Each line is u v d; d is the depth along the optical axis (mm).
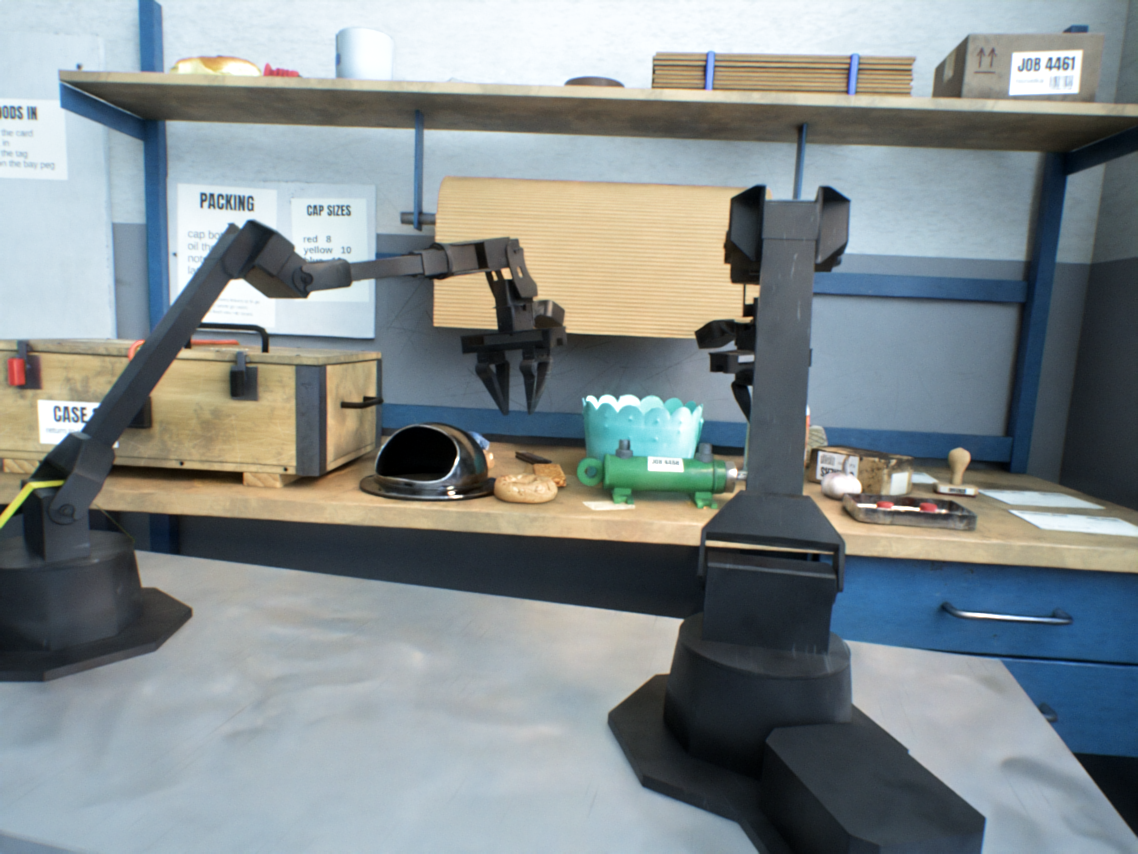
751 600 548
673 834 467
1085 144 1335
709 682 526
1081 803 519
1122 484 1344
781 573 541
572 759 543
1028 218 1463
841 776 441
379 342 1570
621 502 1064
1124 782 1298
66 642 664
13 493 1012
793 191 1340
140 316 1590
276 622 763
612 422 1168
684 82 1217
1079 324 1487
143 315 1589
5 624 648
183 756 525
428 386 1578
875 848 383
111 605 688
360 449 1218
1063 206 1456
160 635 698
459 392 1576
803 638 544
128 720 568
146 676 637
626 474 1065
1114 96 1422
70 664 633
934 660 746
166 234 1533
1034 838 479
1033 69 1193
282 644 712
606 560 1612
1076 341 1492
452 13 1467
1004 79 1201
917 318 1502
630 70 1464
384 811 476
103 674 637
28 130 1514
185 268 1545
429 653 707
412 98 1257
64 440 714
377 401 1179
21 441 1064
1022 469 1488
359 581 894
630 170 1491
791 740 478
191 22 1496
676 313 1294
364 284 1530
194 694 611
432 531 1624
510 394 1571
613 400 1316
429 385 1578
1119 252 1386
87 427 714
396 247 1539
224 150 1530
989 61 1200
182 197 1524
